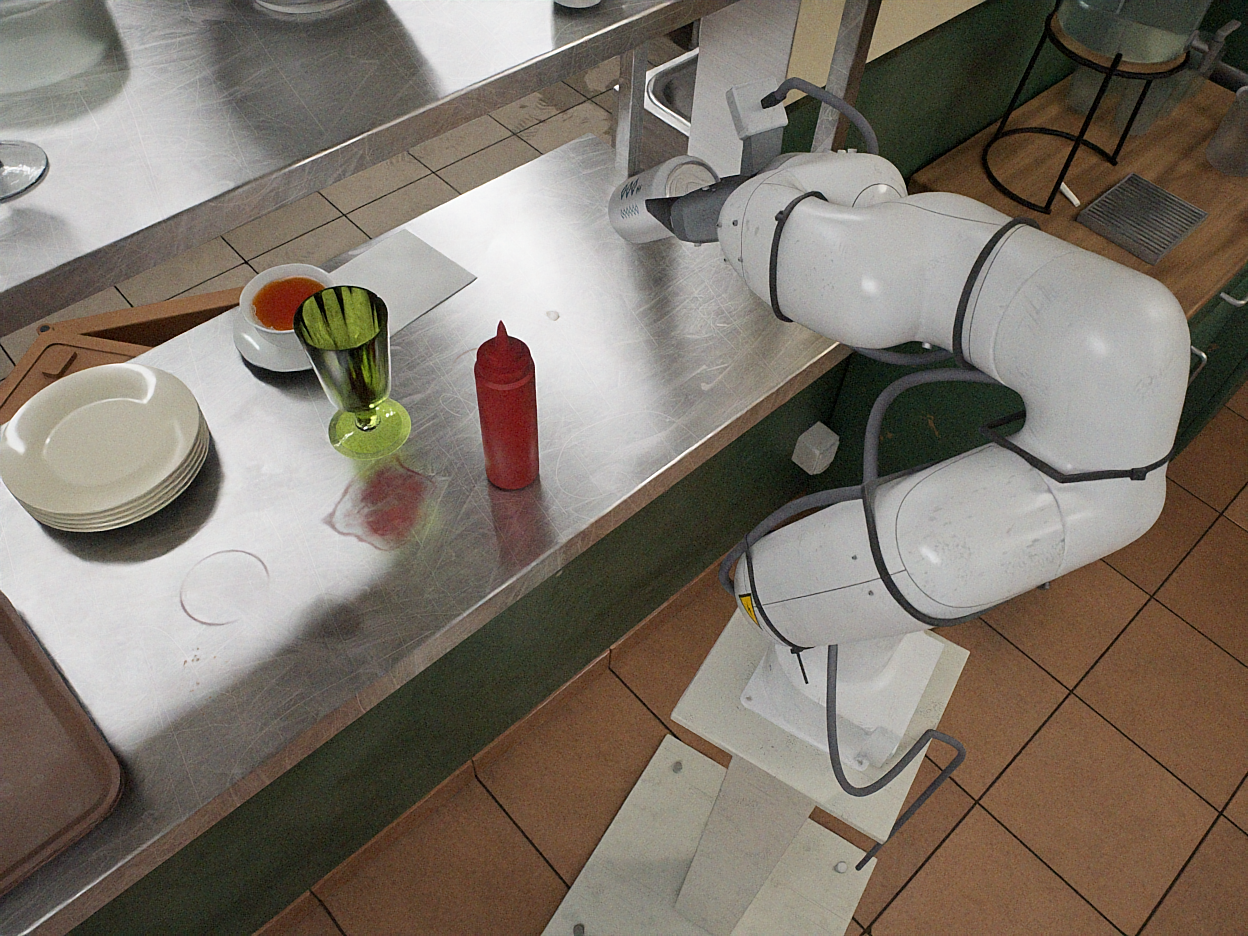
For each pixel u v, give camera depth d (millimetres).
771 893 1633
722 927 1524
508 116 2984
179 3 641
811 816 1728
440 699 1432
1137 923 1639
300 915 1571
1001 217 518
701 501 1675
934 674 919
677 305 1134
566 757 1774
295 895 1520
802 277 551
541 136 2928
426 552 916
